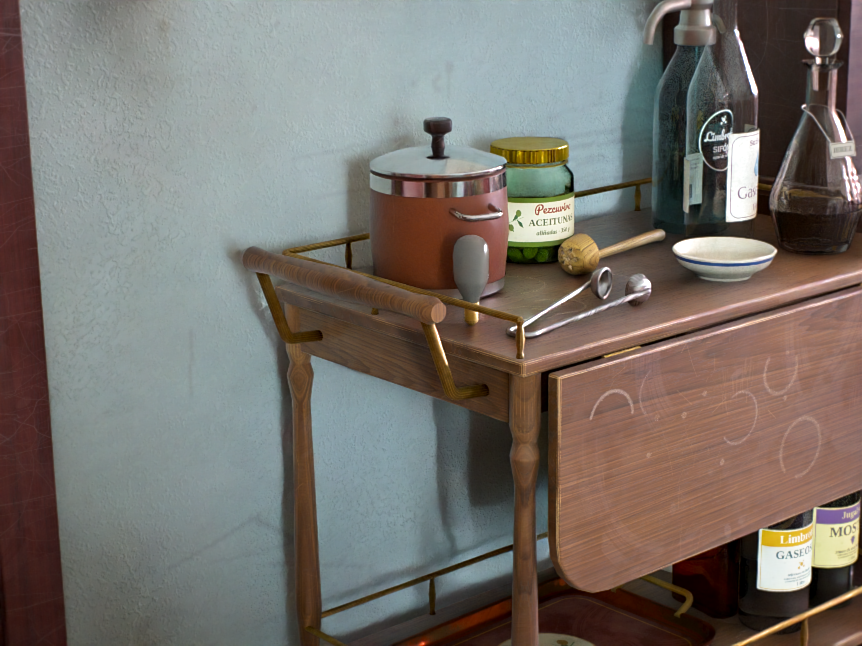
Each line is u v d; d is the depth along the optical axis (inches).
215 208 77.12
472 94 85.49
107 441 75.85
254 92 77.26
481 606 86.59
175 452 78.26
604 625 83.97
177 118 74.98
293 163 79.37
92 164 72.76
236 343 79.26
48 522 74.10
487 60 85.69
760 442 74.11
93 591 76.88
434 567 90.05
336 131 80.59
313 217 80.69
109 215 73.75
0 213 69.91
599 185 92.44
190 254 76.74
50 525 74.19
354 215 82.22
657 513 70.64
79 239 73.05
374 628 88.16
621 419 68.13
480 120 86.15
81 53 71.45
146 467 77.41
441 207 71.75
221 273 77.99
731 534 74.05
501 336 68.28
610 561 69.34
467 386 67.01
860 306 76.85
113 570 77.34
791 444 75.55
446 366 65.76
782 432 74.97
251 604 82.75
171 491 78.53
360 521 86.17
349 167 81.48
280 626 84.16
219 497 80.32
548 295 74.07
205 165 76.35
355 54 80.43
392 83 82.15
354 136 81.31
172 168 75.30
